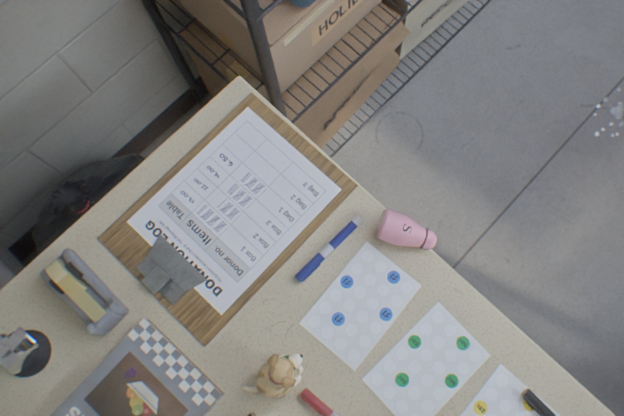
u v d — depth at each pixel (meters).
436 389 0.890
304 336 0.911
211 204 0.966
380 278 0.937
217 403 0.882
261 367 0.875
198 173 0.981
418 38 1.870
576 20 2.100
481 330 0.917
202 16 1.375
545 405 0.873
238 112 1.014
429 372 0.897
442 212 1.894
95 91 1.562
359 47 1.572
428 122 1.983
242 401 0.884
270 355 0.903
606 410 0.885
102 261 0.941
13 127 1.423
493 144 1.963
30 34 1.271
